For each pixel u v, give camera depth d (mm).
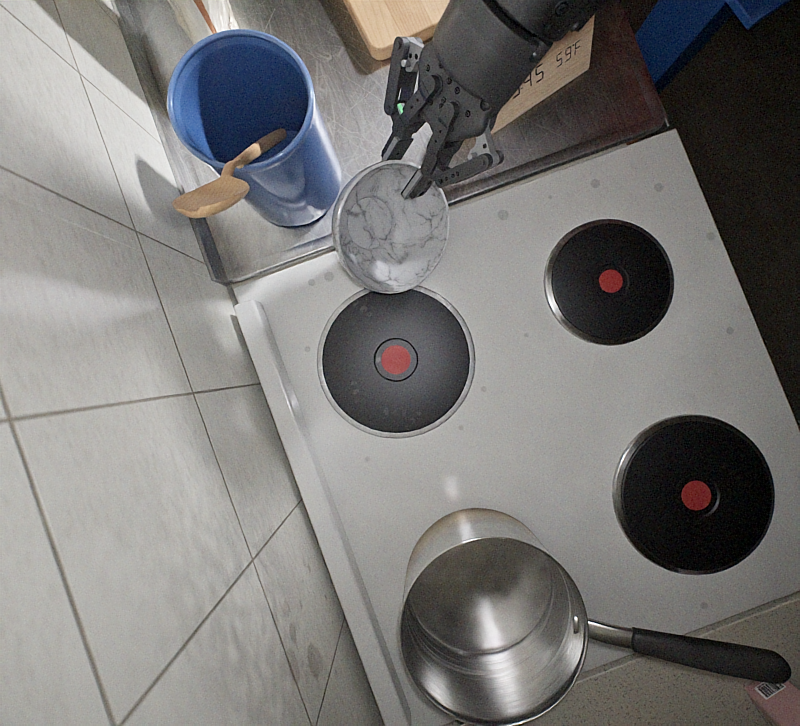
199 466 301
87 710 166
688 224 485
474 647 454
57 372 211
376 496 474
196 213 252
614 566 471
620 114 491
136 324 290
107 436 228
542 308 482
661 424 472
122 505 221
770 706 435
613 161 488
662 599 469
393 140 370
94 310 254
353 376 471
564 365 479
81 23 374
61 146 282
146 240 345
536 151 490
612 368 479
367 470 475
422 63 315
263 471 400
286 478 448
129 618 200
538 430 477
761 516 465
